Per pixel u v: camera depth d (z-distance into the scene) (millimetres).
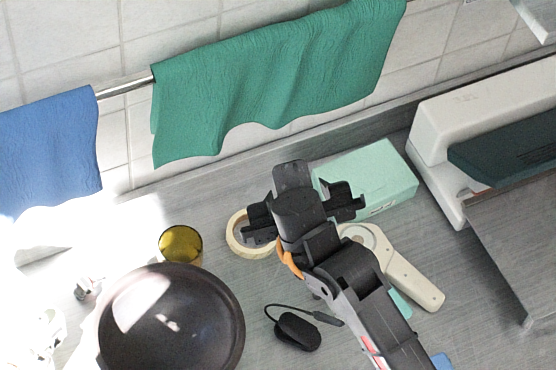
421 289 1840
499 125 1933
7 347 1764
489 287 1888
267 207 1432
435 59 1946
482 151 1849
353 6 1549
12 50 1430
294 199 1305
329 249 1305
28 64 1464
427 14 1810
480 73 2035
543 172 1955
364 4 1552
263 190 1965
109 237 1889
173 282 1786
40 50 1452
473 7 1857
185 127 1588
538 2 1490
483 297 1877
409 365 1267
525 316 1862
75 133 1471
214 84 1520
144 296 1781
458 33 1906
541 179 1947
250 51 1505
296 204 1294
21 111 1407
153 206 1881
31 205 1586
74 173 1551
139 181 1836
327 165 1944
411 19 1800
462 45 1947
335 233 1303
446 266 1905
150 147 1765
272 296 1849
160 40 1549
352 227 1892
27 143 1442
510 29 1977
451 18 1854
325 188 1455
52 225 1792
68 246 1863
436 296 1835
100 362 1662
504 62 2054
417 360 1271
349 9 1546
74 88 1551
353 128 1972
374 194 1918
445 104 1894
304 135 1928
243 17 1592
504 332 1843
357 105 1955
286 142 1917
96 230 1861
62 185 1561
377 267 1271
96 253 1870
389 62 1882
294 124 1911
